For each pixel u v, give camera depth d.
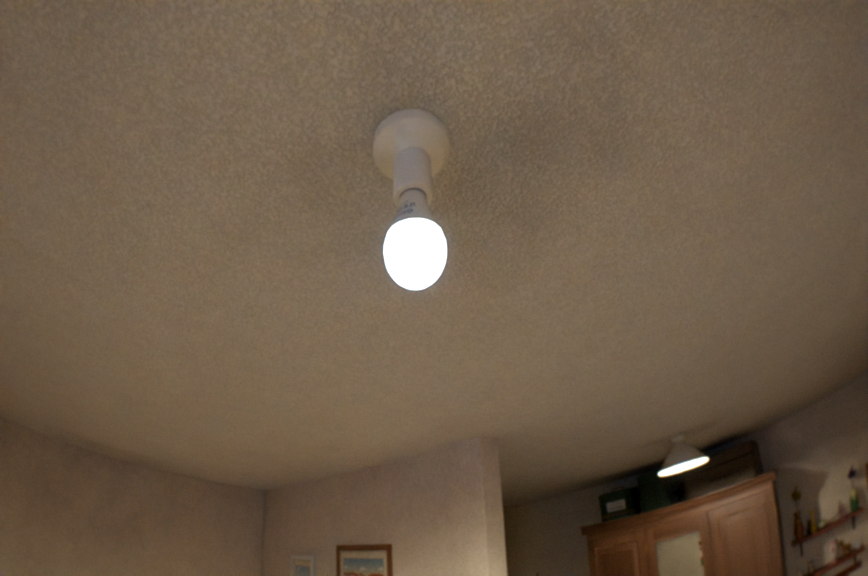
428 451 1.757
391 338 0.876
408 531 1.711
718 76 0.398
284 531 2.499
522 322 0.843
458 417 1.358
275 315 0.788
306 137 0.469
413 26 0.373
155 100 0.410
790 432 2.427
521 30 0.376
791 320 0.965
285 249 0.630
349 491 2.098
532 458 2.062
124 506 2.162
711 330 0.952
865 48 0.317
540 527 3.950
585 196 0.558
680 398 1.444
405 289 0.729
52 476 1.906
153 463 2.229
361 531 1.940
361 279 0.700
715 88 0.411
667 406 1.514
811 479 2.175
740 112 0.433
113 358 0.964
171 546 2.272
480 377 1.075
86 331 0.844
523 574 3.915
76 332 0.850
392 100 0.437
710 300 0.820
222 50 0.377
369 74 0.411
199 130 0.449
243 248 0.624
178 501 2.413
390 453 1.765
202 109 0.427
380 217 0.582
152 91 0.401
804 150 0.471
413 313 0.795
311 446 1.649
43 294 0.714
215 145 0.468
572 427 1.597
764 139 0.463
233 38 0.368
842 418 2.089
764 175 0.517
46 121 0.405
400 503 1.796
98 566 1.910
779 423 2.521
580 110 0.447
